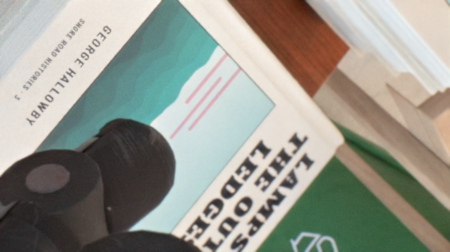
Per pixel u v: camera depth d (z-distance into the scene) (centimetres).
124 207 12.4
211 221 40.0
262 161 40.3
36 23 31.0
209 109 36.5
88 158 12.6
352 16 38.7
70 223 11.5
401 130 62.6
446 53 35.0
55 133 32.0
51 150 13.0
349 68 176.0
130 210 12.5
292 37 46.5
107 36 31.4
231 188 39.8
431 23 33.4
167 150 13.3
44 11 31.2
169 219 38.1
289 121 40.2
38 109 31.0
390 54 41.4
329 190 135.5
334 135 42.9
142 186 12.7
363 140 147.6
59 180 12.0
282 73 38.4
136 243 7.2
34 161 12.8
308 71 48.6
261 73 37.5
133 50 32.5
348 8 38.0
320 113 41.5
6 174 12.5
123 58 32.4
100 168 12.5
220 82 36.2
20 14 31.9
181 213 38.4
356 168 105.6
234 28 35.4
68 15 30.0
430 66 39.1
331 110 178.7
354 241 125.2
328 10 41.9
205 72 35.4
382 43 40.5
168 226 38.3
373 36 40.1
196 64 34.8
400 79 188.9
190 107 35.7
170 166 13.2
